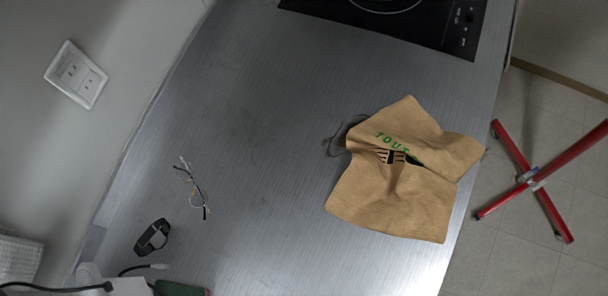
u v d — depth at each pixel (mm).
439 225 625
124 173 727
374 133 654
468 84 713
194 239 692
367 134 658
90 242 684
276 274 649
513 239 1370
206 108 782
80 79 551
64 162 581
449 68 731
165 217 715
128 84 673
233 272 661
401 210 628
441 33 756
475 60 728
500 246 1371
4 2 382
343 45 784
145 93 728
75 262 658
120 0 576
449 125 691
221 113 773
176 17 730
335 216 668
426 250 623
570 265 1290
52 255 606
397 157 654
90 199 670
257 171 718
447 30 756
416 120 690
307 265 646
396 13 788
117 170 710
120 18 592
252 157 729
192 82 811
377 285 617
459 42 742
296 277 642
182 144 763
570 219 1350
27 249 486
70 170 600
